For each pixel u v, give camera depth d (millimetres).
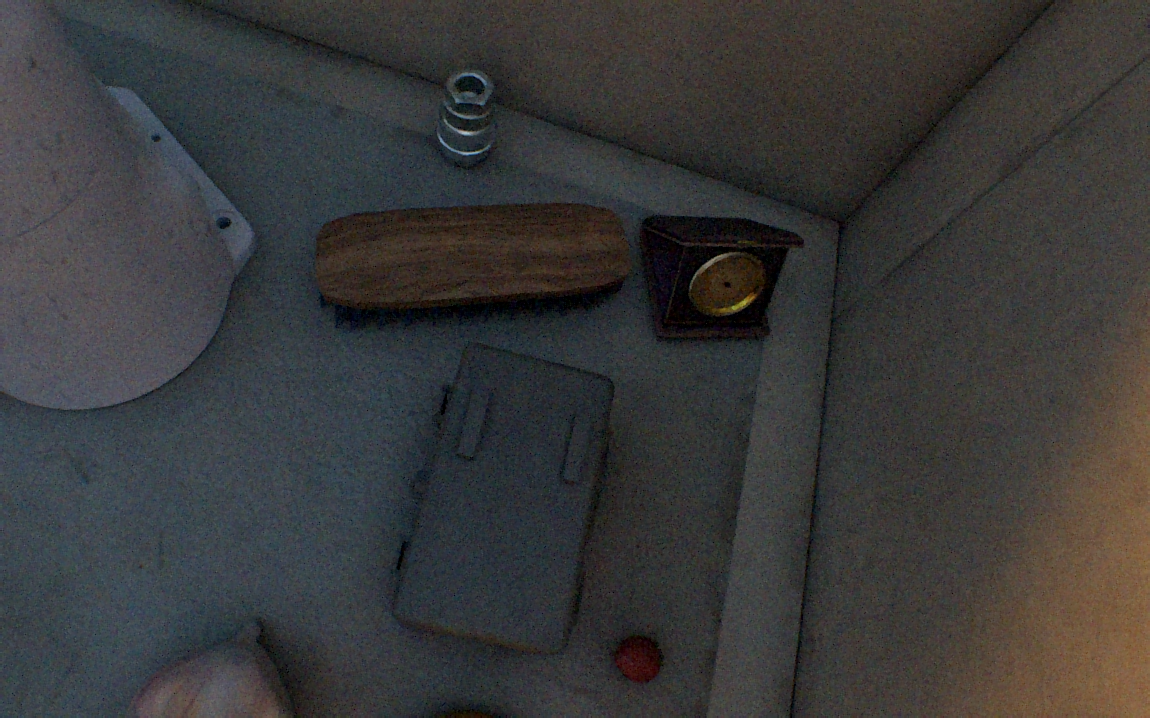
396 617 309
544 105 520
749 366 480
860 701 338
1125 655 215
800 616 419
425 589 315
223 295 417
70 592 345
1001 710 254
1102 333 264
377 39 501
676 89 477
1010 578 271
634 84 482
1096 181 291
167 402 392
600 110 511
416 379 428
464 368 359
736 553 426
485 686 368
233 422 396
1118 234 271
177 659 344
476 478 338
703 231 424
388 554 385
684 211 524
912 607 323
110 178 299
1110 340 259
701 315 470
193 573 361
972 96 413
